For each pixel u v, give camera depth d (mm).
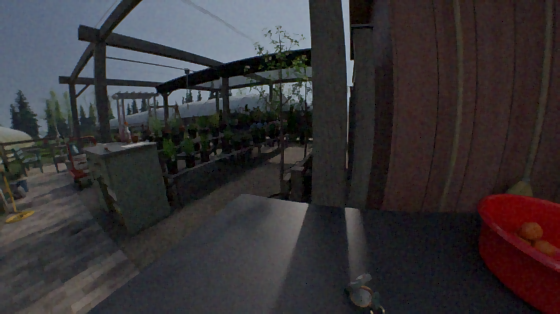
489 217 245
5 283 482
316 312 247
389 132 727
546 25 272
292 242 459
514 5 337
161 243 1288
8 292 448
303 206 660
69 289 624
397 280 287
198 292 280
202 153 2435
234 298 277
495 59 425
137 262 1013
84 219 1377
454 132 520
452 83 528
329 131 682
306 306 262
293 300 277
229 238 471
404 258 343
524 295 146
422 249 357
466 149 554
